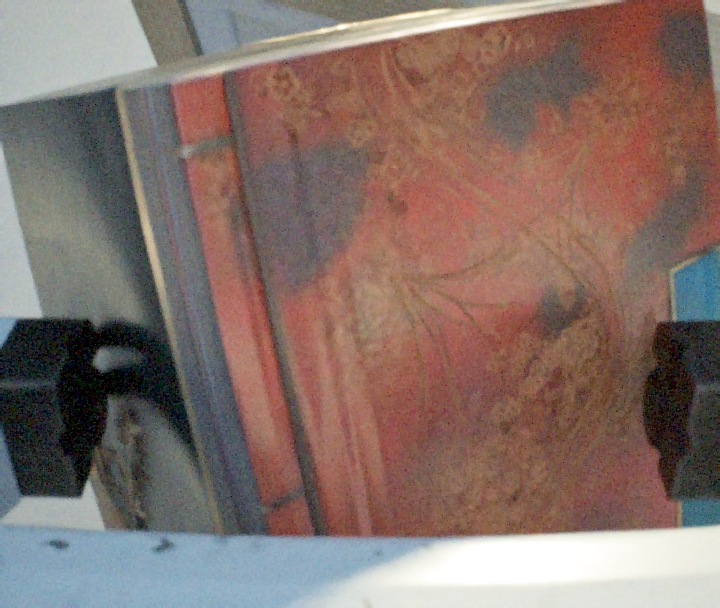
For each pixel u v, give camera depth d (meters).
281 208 0.088
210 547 0.070
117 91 0.089
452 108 0.098
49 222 0.123
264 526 0.093
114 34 0.520
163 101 0.081
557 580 0.066
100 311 0.115
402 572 0.067
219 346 0.088
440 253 0.100
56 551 0.068
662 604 0.063
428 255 0.099
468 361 0.105
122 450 0.127
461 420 0.106
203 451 0.101
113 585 0.065
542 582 0.065
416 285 0.098
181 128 0.080
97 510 0.390
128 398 0.117
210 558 0.068
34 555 0.068
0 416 0.105
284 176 0.087
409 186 0.096
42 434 0.106
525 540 0.071
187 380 0.098
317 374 0.093
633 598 0.064
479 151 0.101
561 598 0.064
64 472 0.109
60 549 0.069
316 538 0.072
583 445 0.120
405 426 0.101
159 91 0.081
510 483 0.113
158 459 0.115
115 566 0.067
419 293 0.099
